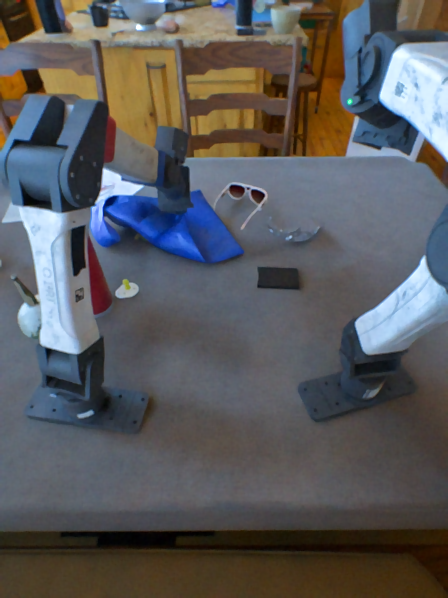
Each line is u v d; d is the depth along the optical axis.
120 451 0.537
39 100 0.397
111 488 0.497
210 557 0.662
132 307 0.742
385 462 0.523
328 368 0.636
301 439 0.547
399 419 0.569
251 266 0.829
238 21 2.020
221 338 0.684
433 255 0.309
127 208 0.832
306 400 0.582
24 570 0.649
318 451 0.535
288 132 1.377
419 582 0.635
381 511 0.528
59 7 1.940
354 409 0.576
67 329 0.459
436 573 0.668
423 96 0.329
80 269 0.451
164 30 1.933
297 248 0.874
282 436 0.551
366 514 0.543
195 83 2.023
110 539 1.088
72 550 0.676
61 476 0.511
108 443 0.545
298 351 0.662
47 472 0.515
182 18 2.270
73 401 0.521
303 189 1.072
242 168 1.167
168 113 2.133
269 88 3.101
